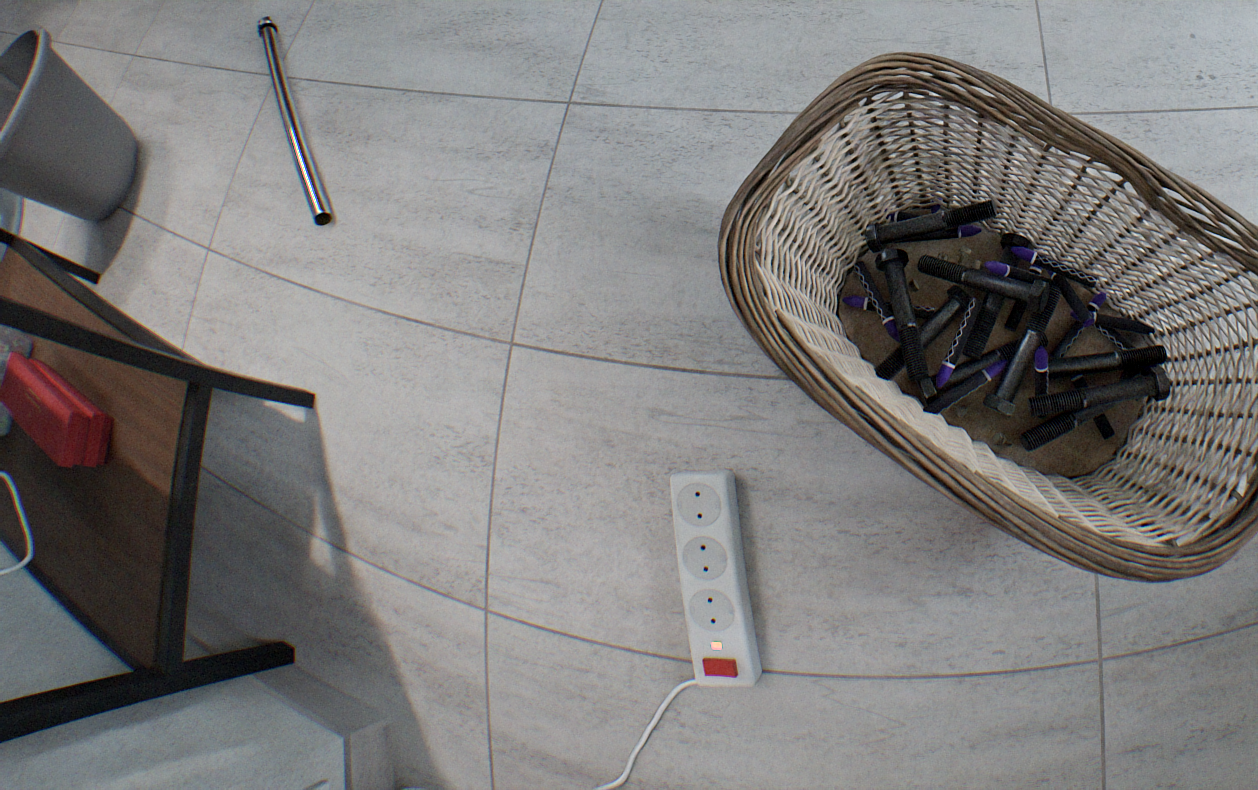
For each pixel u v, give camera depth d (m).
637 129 0.697
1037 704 0.351
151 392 0.243
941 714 0.344
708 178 0.669
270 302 0.478
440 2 0.786
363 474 0.394
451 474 0.425
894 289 0.556
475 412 0.472
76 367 0.209
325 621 0.265
